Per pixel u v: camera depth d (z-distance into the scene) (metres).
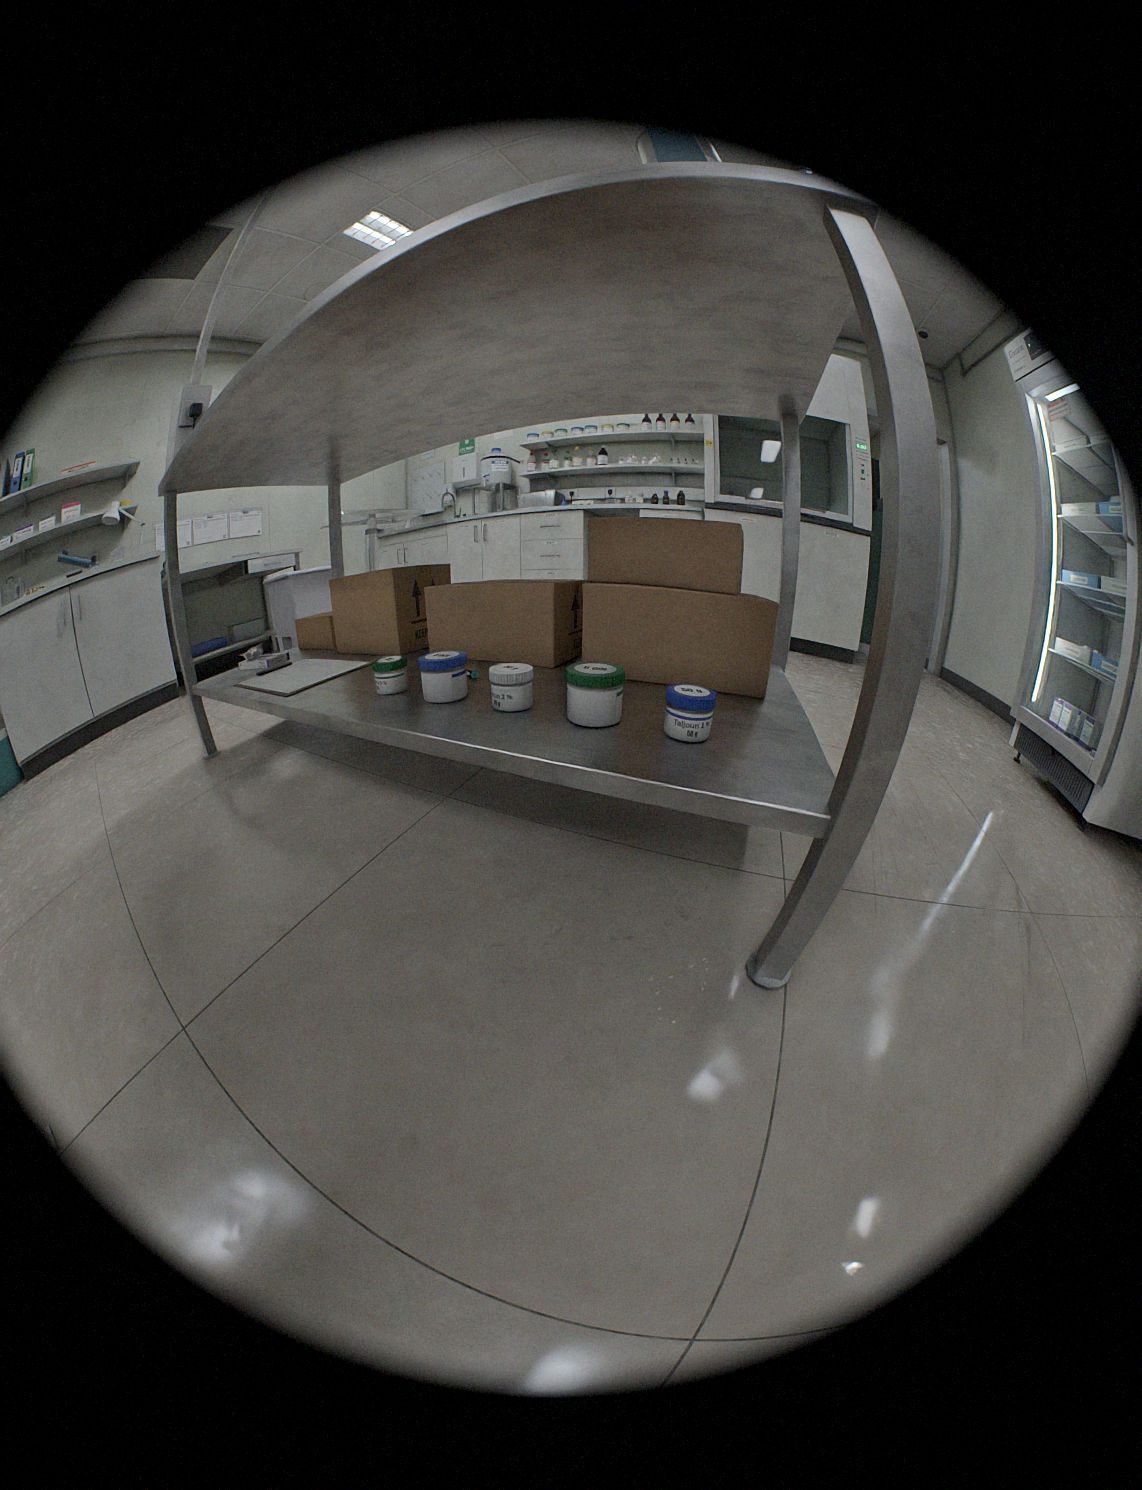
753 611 0.494
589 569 0.585
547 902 0.495
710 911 0.468
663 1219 0.146
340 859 0.551
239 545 2.046
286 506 2.294
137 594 1.131
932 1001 0.262
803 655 2.123
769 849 0.570
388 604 0.763
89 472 0.594
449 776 0.792
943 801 0.644
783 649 0.750
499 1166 0.200
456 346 0.367
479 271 0.191
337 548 1.138
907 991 0.290
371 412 0.558
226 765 0.828
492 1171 0.195
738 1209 0.139
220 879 0.471
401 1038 0.309
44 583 0.657
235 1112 0.178
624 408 0.644
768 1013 0.322
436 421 0.682
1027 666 0.684
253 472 0.670
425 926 0.450
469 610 0.697
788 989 0.344
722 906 0.474
